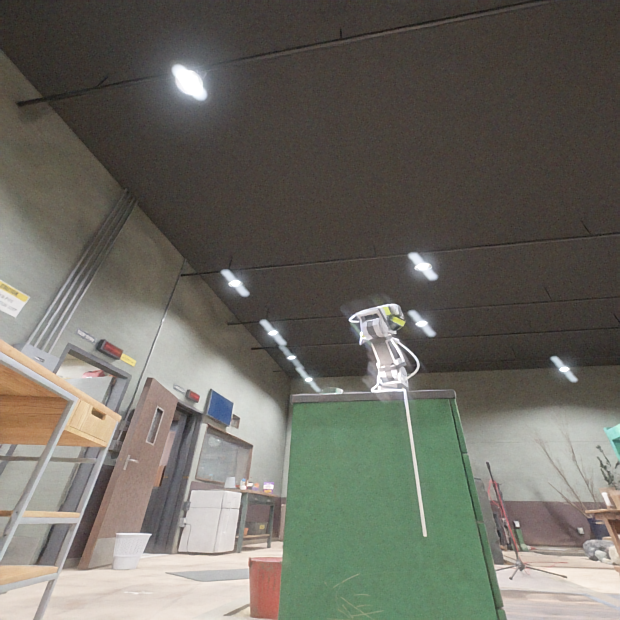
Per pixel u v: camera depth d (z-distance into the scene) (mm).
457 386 9616
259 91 3533
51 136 3663
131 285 4529
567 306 6850
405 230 5165
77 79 3472
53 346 3329
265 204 4796
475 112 3667
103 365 3939
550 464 8092
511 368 9611
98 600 2041
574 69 3304
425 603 784
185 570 3278
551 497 7700
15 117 3311
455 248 4973
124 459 3679
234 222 5099
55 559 3141
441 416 1034
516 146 3986
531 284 6252
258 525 5863
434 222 5015
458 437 997
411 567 828
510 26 3031
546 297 6596
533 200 4640
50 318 3350
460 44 3152
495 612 757
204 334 6129
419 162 4188
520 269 5893
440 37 3109
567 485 7451
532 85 3432
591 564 4528
